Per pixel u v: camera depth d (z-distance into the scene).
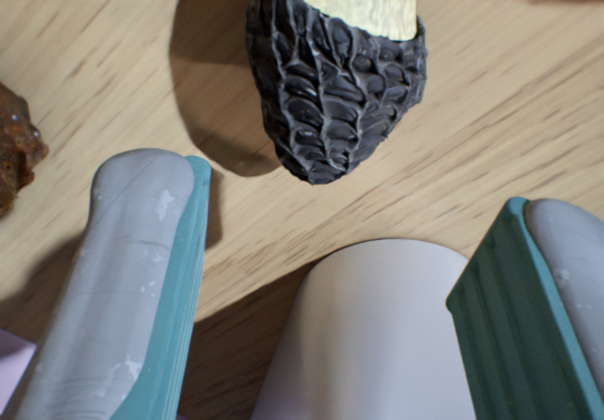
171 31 0.123
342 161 0.116
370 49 0.097
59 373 0.053
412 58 0.103
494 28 0.122
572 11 0.120
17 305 0.180
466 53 0.126
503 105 0.134
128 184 0.068
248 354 0.196
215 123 0.137
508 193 0.150
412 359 0.139
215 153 0.143
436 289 0.152
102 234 0.064
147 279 0.060
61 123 0.138
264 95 0.110
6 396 0.211
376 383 0.134
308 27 0.095
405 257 0.156
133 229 0.064
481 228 0.158
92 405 0.051
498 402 0.076
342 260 0.159
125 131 0.139
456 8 0.119
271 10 0.099
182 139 0.140
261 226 0.158
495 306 0.078
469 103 0.133
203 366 0.200
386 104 0.106
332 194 0.151
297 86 0.102
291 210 0.155
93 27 0.123
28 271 0.170
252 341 0.191
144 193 0.067
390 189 0.150
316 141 0.111
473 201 0.152
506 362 0.076
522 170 0.145
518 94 0.132
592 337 0.065
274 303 0.179
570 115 0.135
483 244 0.084
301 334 0.157
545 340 0.067
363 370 0.136
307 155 0.115
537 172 0.146
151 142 0.141
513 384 0.072
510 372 0.073
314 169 0.119
